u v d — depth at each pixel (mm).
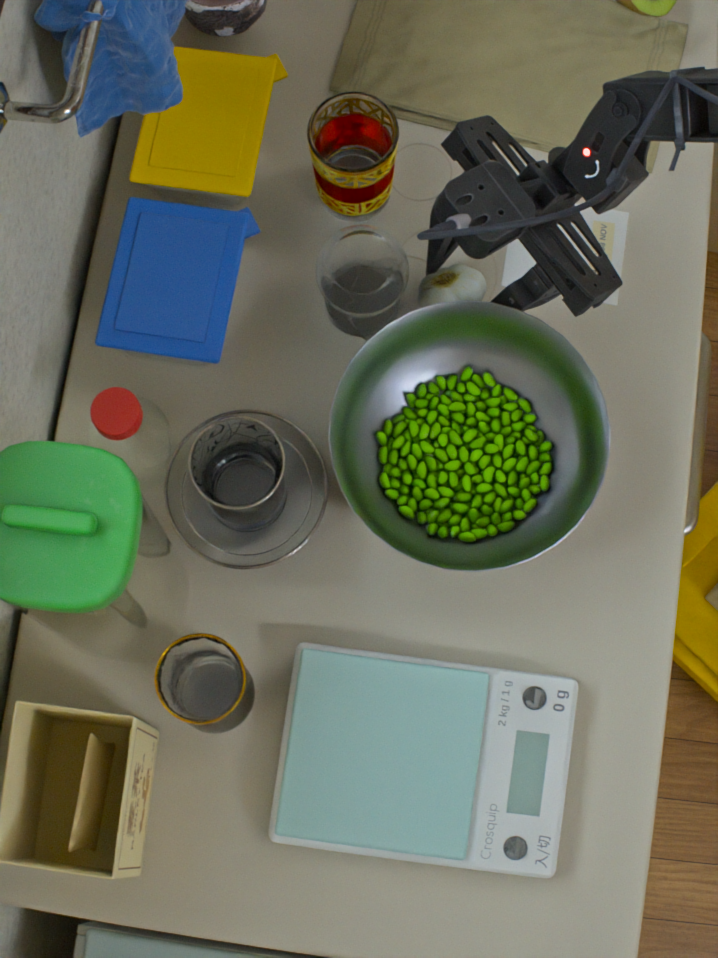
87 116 949
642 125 880
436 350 1041
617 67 1124
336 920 977
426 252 1091
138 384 1068
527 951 971
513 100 1117
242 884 983
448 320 1020
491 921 977
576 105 1116
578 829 991
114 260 1037
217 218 1043
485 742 983
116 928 1137
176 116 1061
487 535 1025
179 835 991
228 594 1031
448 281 1048
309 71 1128
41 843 988
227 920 977
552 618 1026
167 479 1025
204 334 1021
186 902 980
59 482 786
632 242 1093
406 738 978
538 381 1038
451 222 889
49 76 933
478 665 1019
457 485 1032
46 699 1013
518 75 1122
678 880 1810
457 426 1042
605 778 999
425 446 1031
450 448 1031
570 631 1024
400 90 1119
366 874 985
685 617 1741
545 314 1079
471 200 903
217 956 1091
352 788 970
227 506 948
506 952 971
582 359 992
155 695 1014
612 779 999
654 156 1108
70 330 1093
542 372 1034
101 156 1107
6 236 896
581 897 980
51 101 947
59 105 825
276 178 1106
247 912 979
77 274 1090
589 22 1132
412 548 1002
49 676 1017
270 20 1139
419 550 1004
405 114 1116
